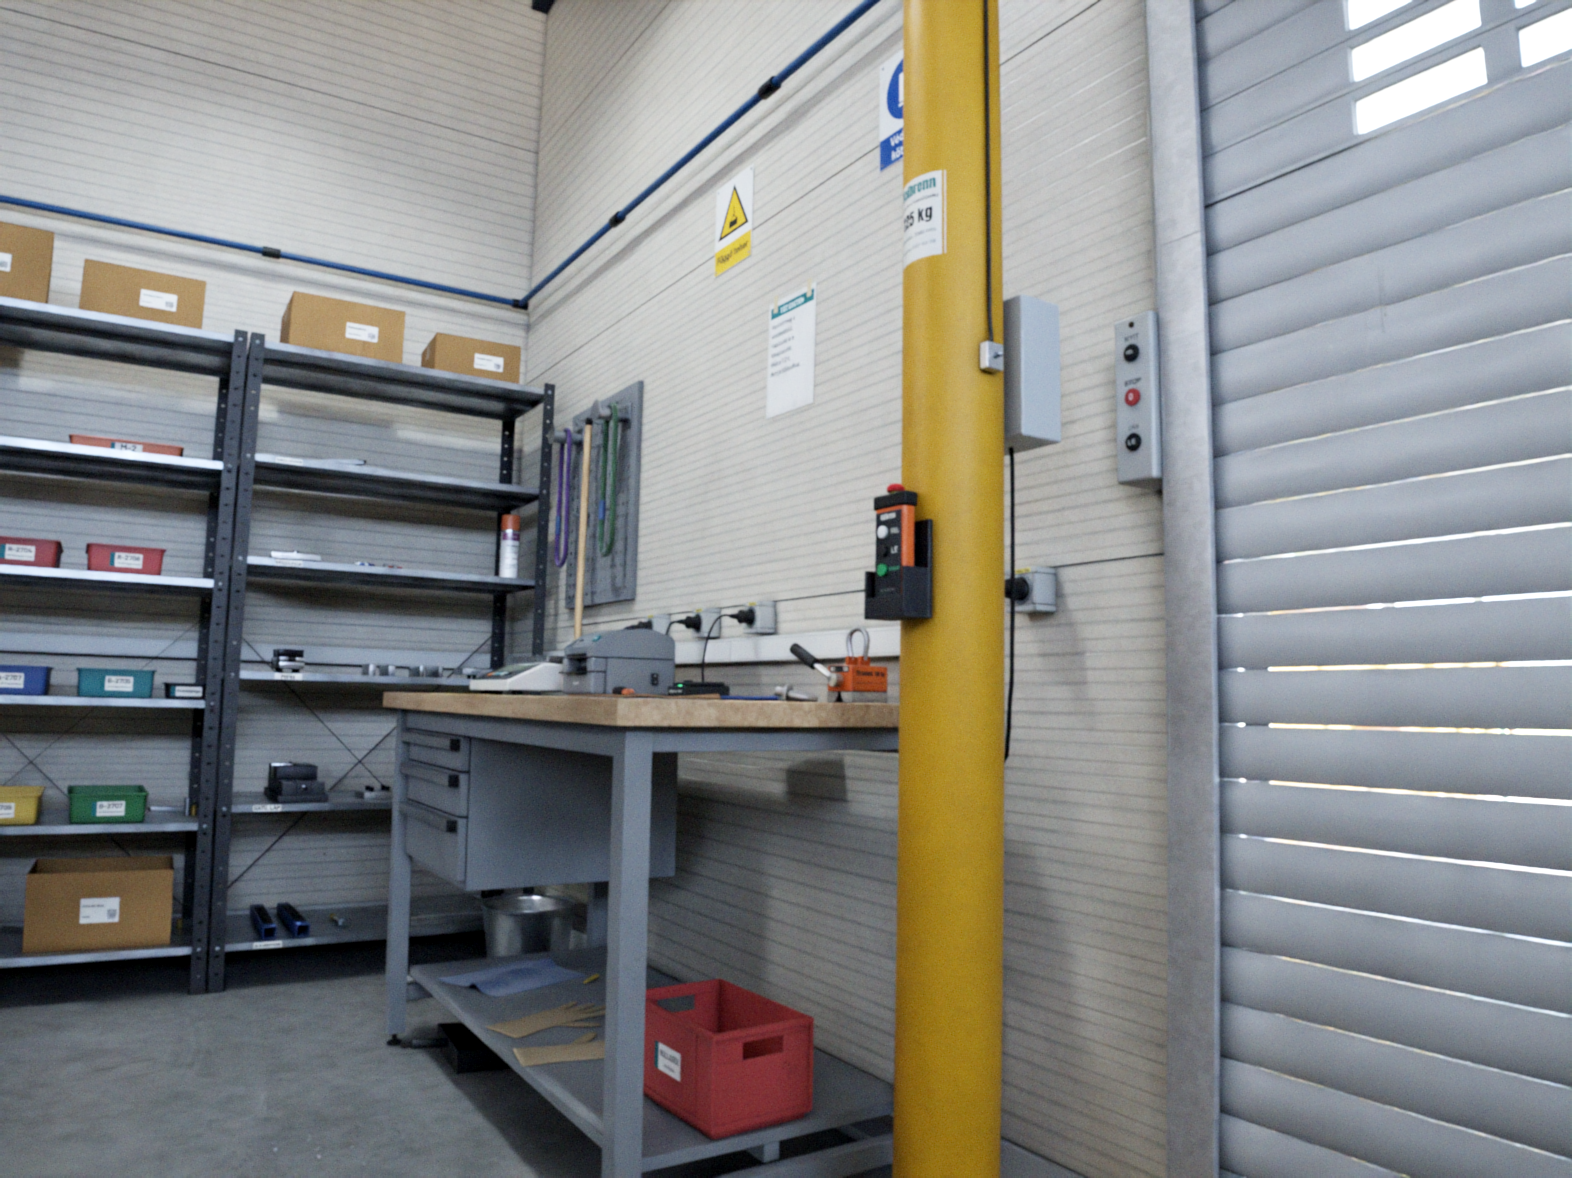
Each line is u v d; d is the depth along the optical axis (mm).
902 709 1547
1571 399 1148
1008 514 1962
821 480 2481
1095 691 1761
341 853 3801
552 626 3854
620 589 3378
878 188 2374
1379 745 1306
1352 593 1351
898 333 2276
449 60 4236
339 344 3472
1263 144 1501
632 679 2548
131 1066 2433
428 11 4201
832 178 2533
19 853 3266
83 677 2989
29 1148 1954
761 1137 1719
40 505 3370
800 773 2464
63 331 3163
